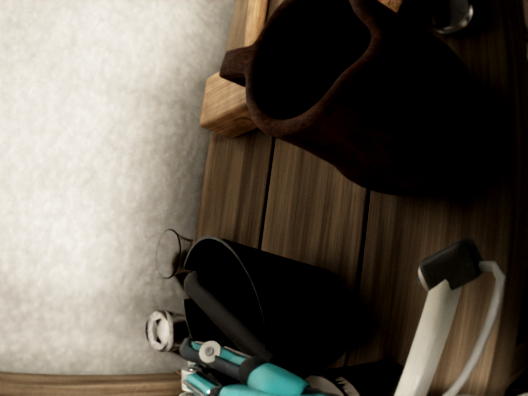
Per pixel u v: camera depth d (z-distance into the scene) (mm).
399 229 363
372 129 228
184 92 600
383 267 369
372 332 364
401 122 229
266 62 275
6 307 426
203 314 402
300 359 325
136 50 542
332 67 317
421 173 267
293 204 467
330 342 351
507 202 291
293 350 312
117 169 533
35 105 450
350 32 286
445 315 125
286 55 284
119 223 537
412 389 124
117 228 535
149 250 568
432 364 126
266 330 285
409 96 220
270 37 268
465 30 334
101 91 511
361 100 208
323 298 352
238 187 545
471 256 120
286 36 274
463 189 322
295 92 298
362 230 394
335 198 424
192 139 612
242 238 522
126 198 543
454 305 127
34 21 435
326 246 423
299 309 319
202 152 625
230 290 417
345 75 197
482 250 301
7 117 425
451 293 124
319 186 443
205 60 622
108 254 526
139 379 515
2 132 422
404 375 127
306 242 444
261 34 269
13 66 424
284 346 301
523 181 333
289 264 353
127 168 543
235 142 566
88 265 506
